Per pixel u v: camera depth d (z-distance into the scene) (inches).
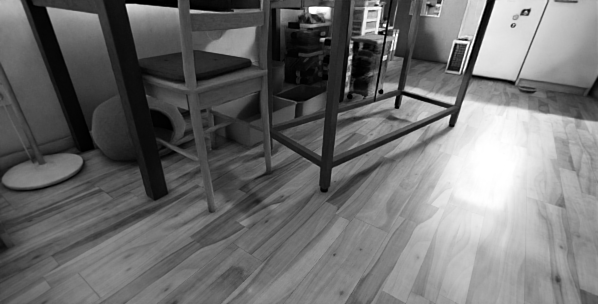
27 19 46.11
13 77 46.84
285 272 32.97
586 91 98.96
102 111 49.92
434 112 80.64
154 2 51.35
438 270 33.94
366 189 47.59
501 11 103.24
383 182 49.54
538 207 44.99
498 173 53.41
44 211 40.38
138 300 29.42
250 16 35.58
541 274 33.95
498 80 115.37
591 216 43.53
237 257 34.58
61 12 49.22
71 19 50.59
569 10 93.55
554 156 60.08
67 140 55.20
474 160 57.41
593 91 98.60
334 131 41.56
